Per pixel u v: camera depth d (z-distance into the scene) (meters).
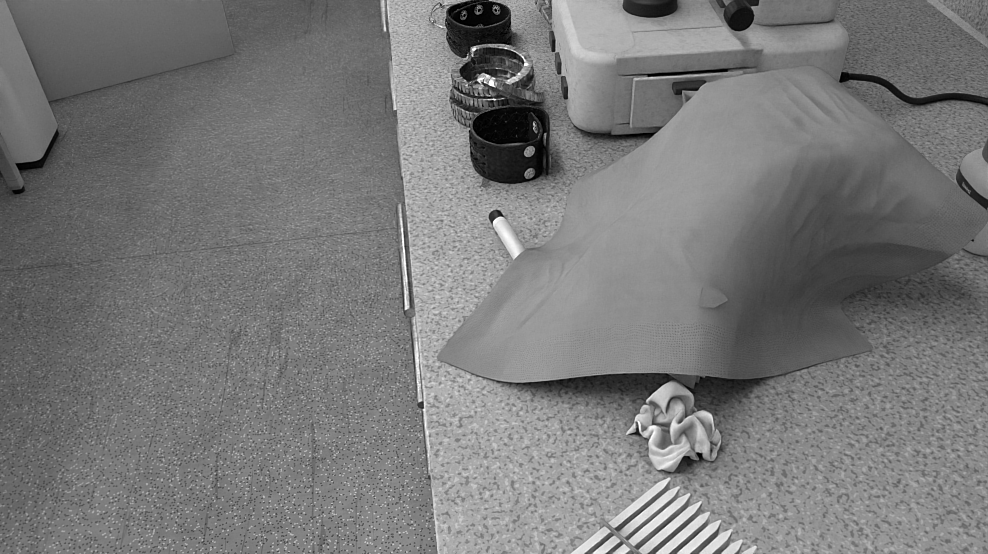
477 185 0.747
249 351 1.880
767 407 0.546
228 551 1.504
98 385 1.819
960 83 0.850
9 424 1.746
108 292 2.050
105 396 1.794
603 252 0.547
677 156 0.574
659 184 0.564
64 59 2.737
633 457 0.520
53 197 2.366
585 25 0.787
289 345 1.889
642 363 0.515
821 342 0.586
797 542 0.472
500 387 0.567
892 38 0.930
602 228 0.654
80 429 1.729
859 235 0.552
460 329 0.609
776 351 0.572
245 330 1.931
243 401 1.769
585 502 0.497
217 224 2.242
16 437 1.719
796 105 0.553
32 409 1.774
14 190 2.376
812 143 0.521
